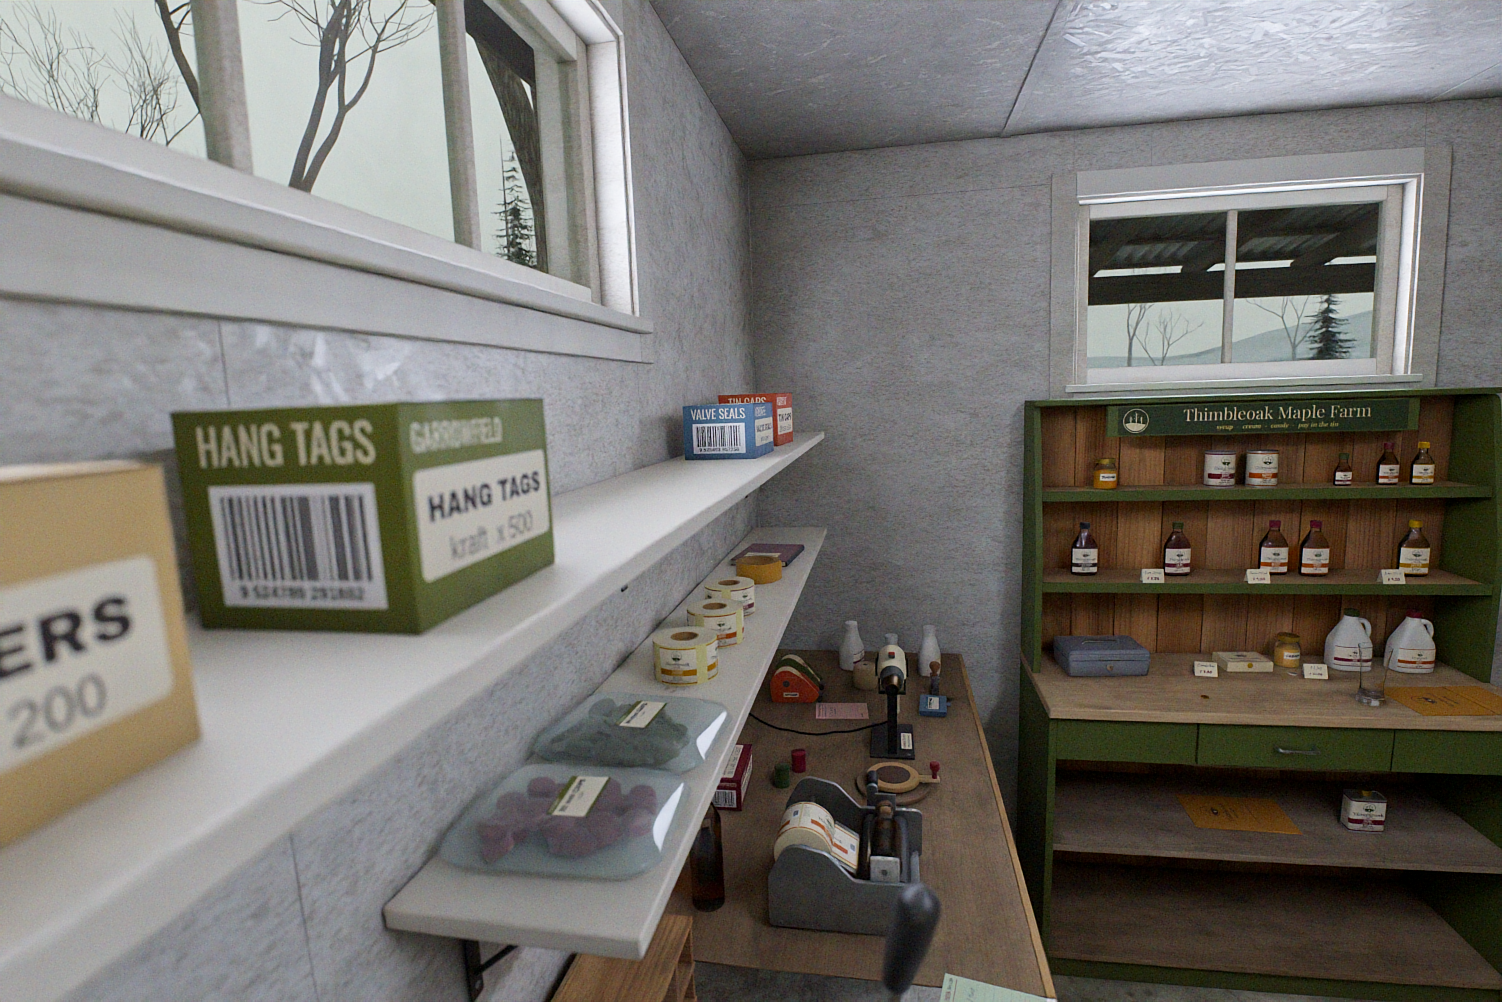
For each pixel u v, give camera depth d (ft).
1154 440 7.679
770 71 5.854
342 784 0.907
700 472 4.058
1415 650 7.024
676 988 3.277
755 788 5.556
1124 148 7.373
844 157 7.897
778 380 8.387
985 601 8.312
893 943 1.484
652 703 3.210
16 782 0.700
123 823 0.733
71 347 1.332
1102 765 8.281
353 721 0.967
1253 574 7.141
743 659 4.087
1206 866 8.225
